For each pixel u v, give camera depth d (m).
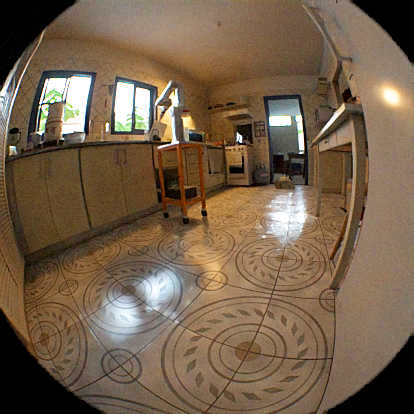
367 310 0.153
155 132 2.071
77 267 0.708
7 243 0.216
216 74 2.951
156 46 1.603
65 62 0.673
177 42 1.613
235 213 1.730
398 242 0.126
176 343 0.365
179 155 1.349
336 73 1.339
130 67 1.656
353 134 0.362
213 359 0.303
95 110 1.414
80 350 0.191
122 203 1.449
